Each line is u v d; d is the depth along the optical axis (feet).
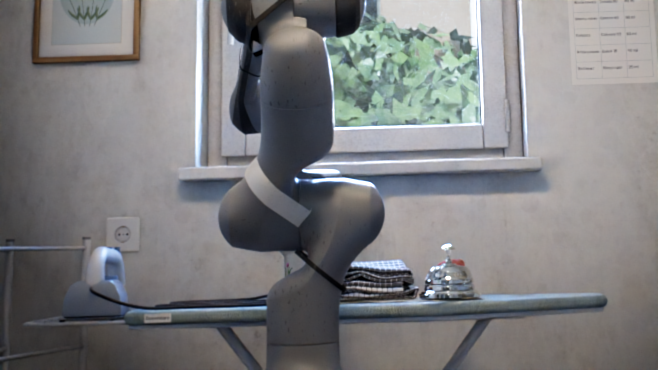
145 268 8.399
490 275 8.331
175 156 8.558
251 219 5.356
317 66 5.202
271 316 5.341
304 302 5.289
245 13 5.309
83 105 8.651
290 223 5.362
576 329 8.241
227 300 7.612
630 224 8.380
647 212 8.395
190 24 8.757
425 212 8.432
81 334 8.112
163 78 8.678
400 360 8.227
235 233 5.383
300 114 5.203
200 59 8.841
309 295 5.300
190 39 8.734
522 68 8.771
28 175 8.555
